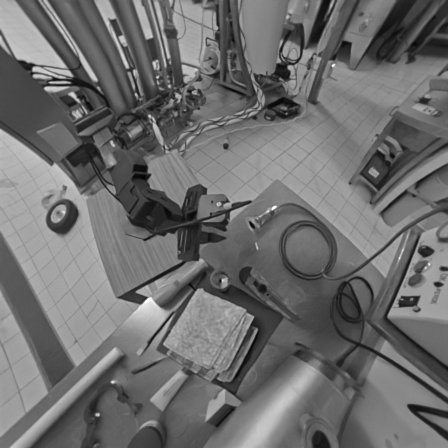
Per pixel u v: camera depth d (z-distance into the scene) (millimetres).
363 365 416
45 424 370
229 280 514
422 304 236
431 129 944
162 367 461
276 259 589
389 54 2982
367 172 1512
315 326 515
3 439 398
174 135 1925
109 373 441
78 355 1130
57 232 1427
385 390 353
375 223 1610
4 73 880
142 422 401
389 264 1459
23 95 940
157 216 368
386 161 1328
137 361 462
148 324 508
